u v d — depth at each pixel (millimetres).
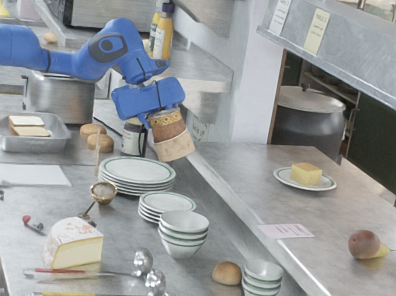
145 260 2235
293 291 2180
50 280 2179
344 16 2057
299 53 2134
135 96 2380
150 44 2847
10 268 2209
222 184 2330
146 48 2927
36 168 2927
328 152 3146
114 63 2396
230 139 2694
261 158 2573
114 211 2678
